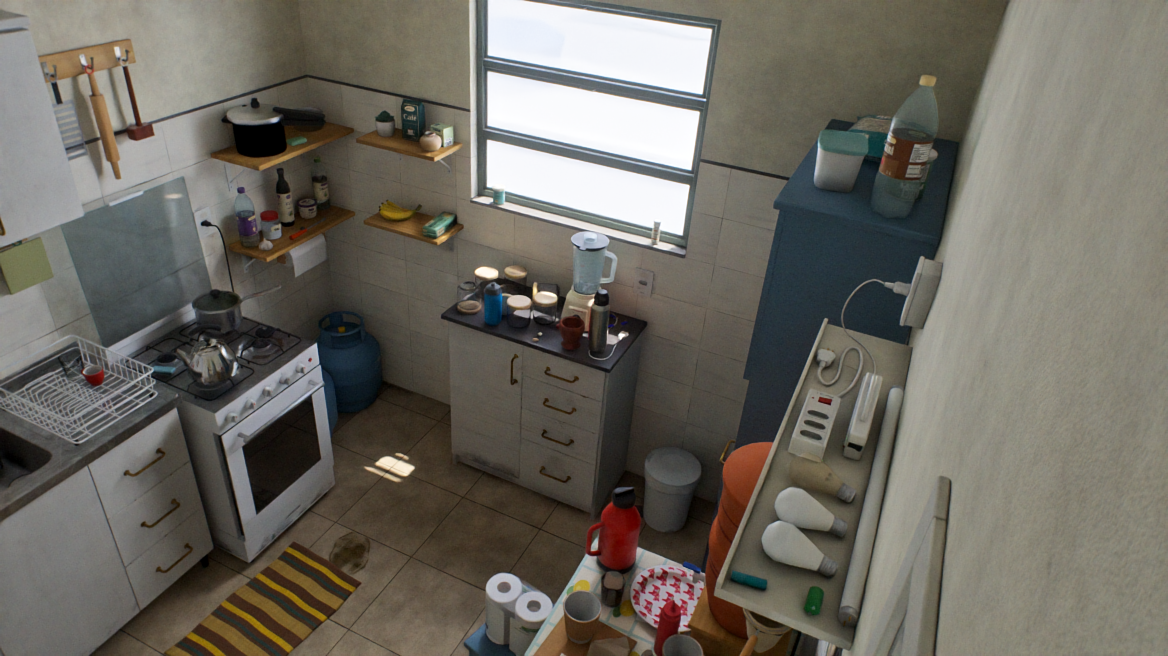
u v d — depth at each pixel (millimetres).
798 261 2040
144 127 2819
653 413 3564
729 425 3406
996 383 588
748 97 2721
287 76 3444
